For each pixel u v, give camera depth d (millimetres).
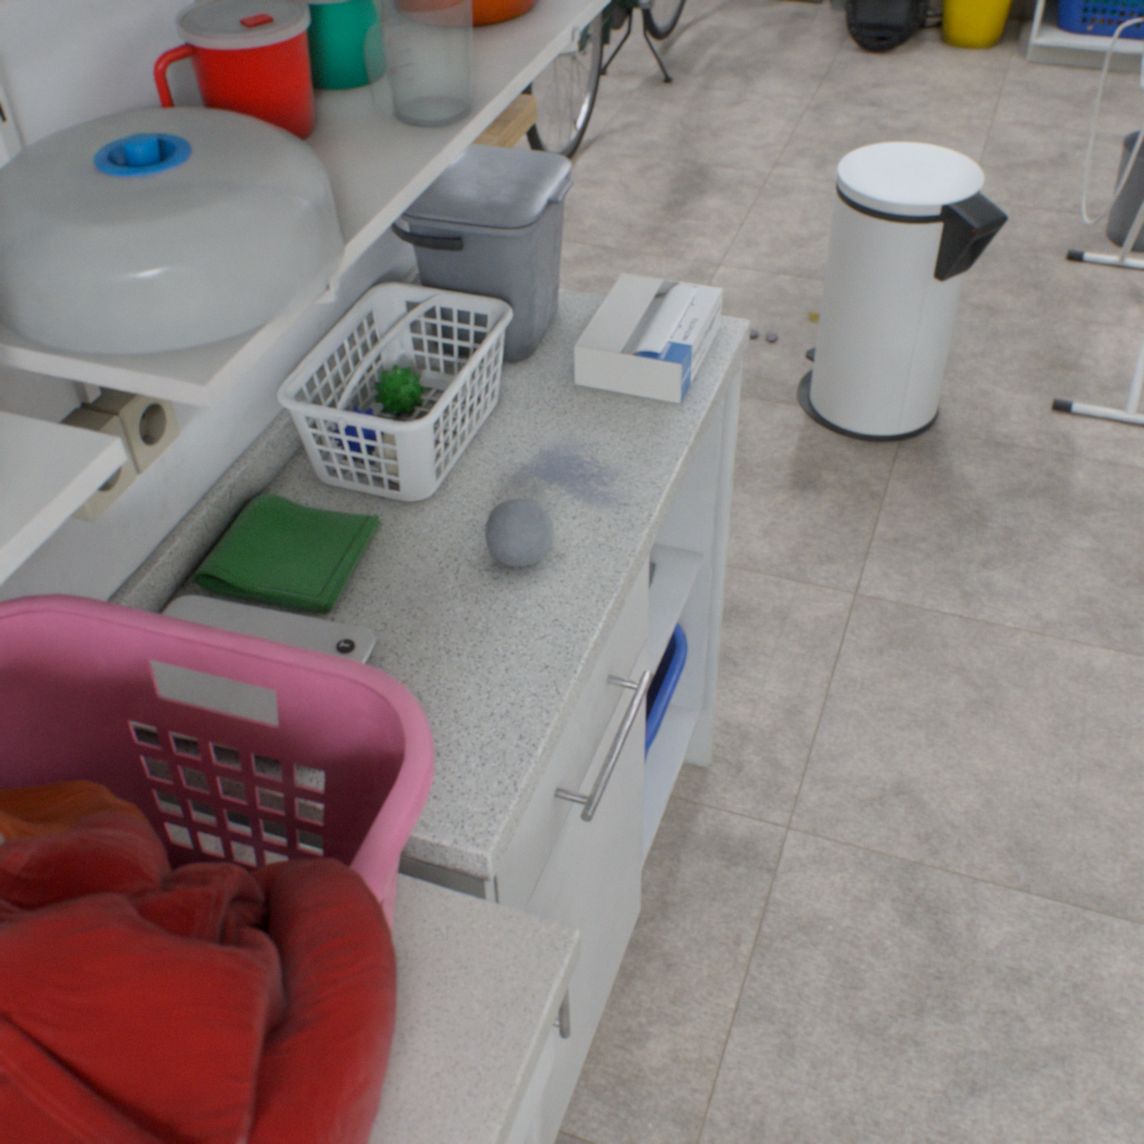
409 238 1526
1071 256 3589
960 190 2623
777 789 2242
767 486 2875
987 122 4309
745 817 2199
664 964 1994
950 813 2196
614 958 1768
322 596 1281
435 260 1533
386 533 1371
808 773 2267
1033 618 2544
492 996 976
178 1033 576
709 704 2167
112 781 1004
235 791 1135
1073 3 4548
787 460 2945
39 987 562
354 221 1002
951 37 4807
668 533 1924
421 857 1098
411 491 1395
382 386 1494
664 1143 1787
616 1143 1789
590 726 1328
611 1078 1859
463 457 1468
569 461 1457
